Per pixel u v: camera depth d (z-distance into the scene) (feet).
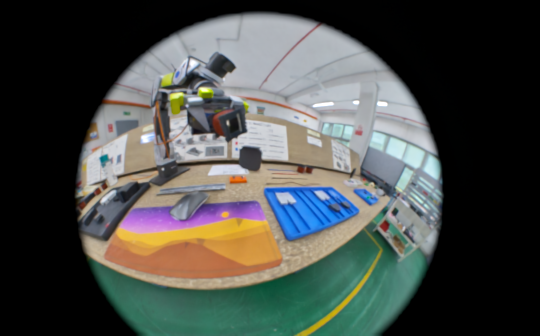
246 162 1.455
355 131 4.135
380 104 2.613
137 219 0.439
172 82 0.324
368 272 1.871
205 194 0.788
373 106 2.245
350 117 8.224
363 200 1.211
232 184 1.072
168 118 0.703
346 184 1.658
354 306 1.083
